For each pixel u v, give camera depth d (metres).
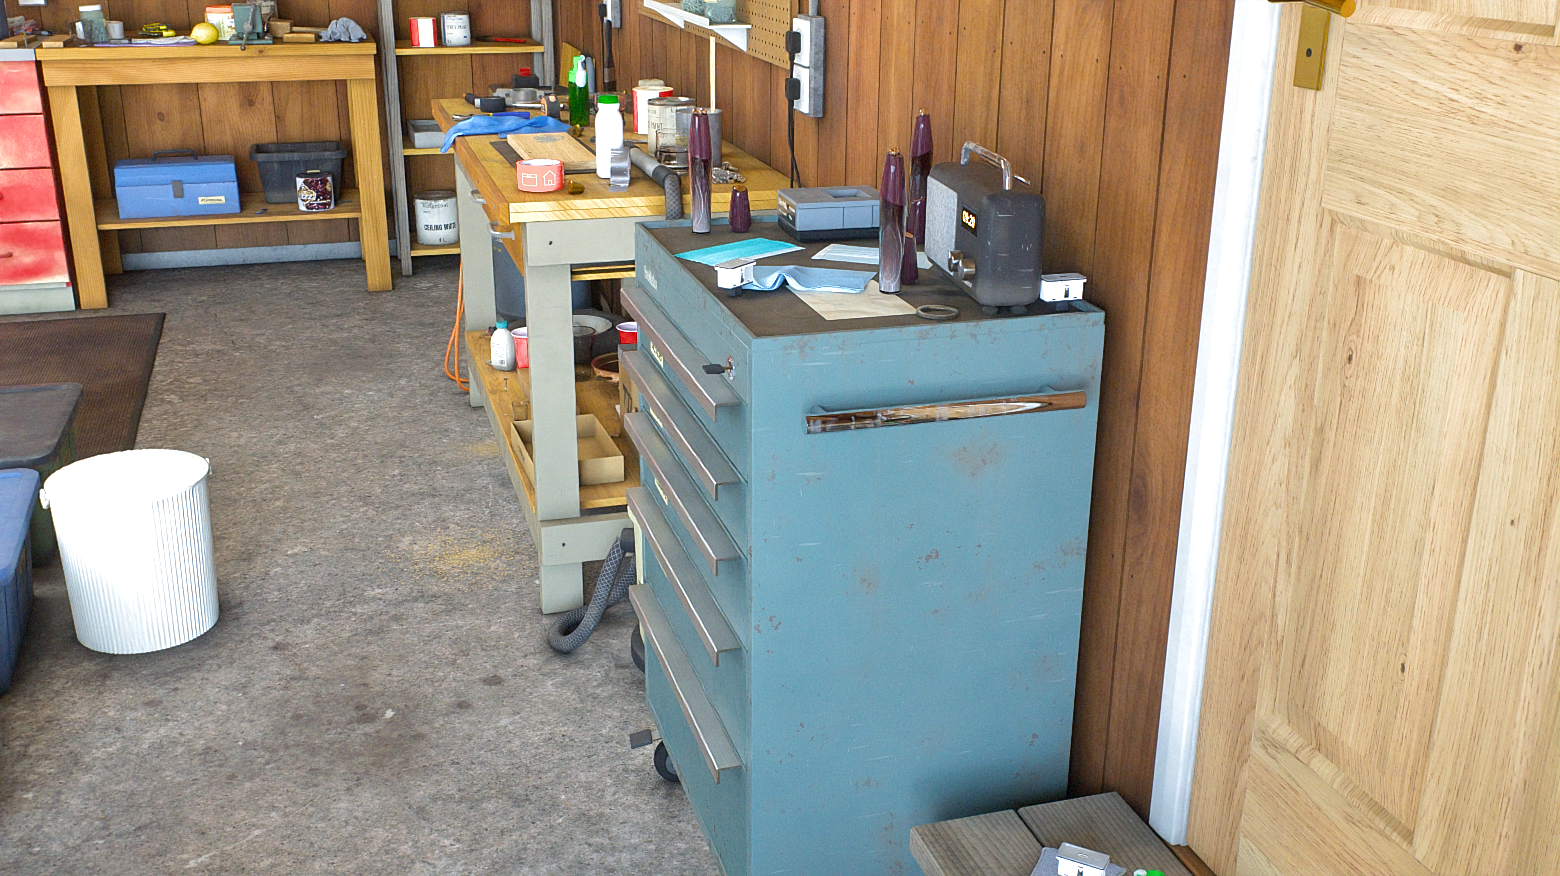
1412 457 1.425
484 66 6.260
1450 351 1.364
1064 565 2.007
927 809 2.073
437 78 6.221
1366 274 1.465
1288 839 1.670
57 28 5.769
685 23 3.844
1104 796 1.991
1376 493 1.479
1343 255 1.502
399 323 5.421
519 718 2.863
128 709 2.886
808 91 2.925
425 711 2.885
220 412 4.499
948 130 2.379
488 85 6.216
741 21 3.351
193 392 4.672
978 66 2.252
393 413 4.502
